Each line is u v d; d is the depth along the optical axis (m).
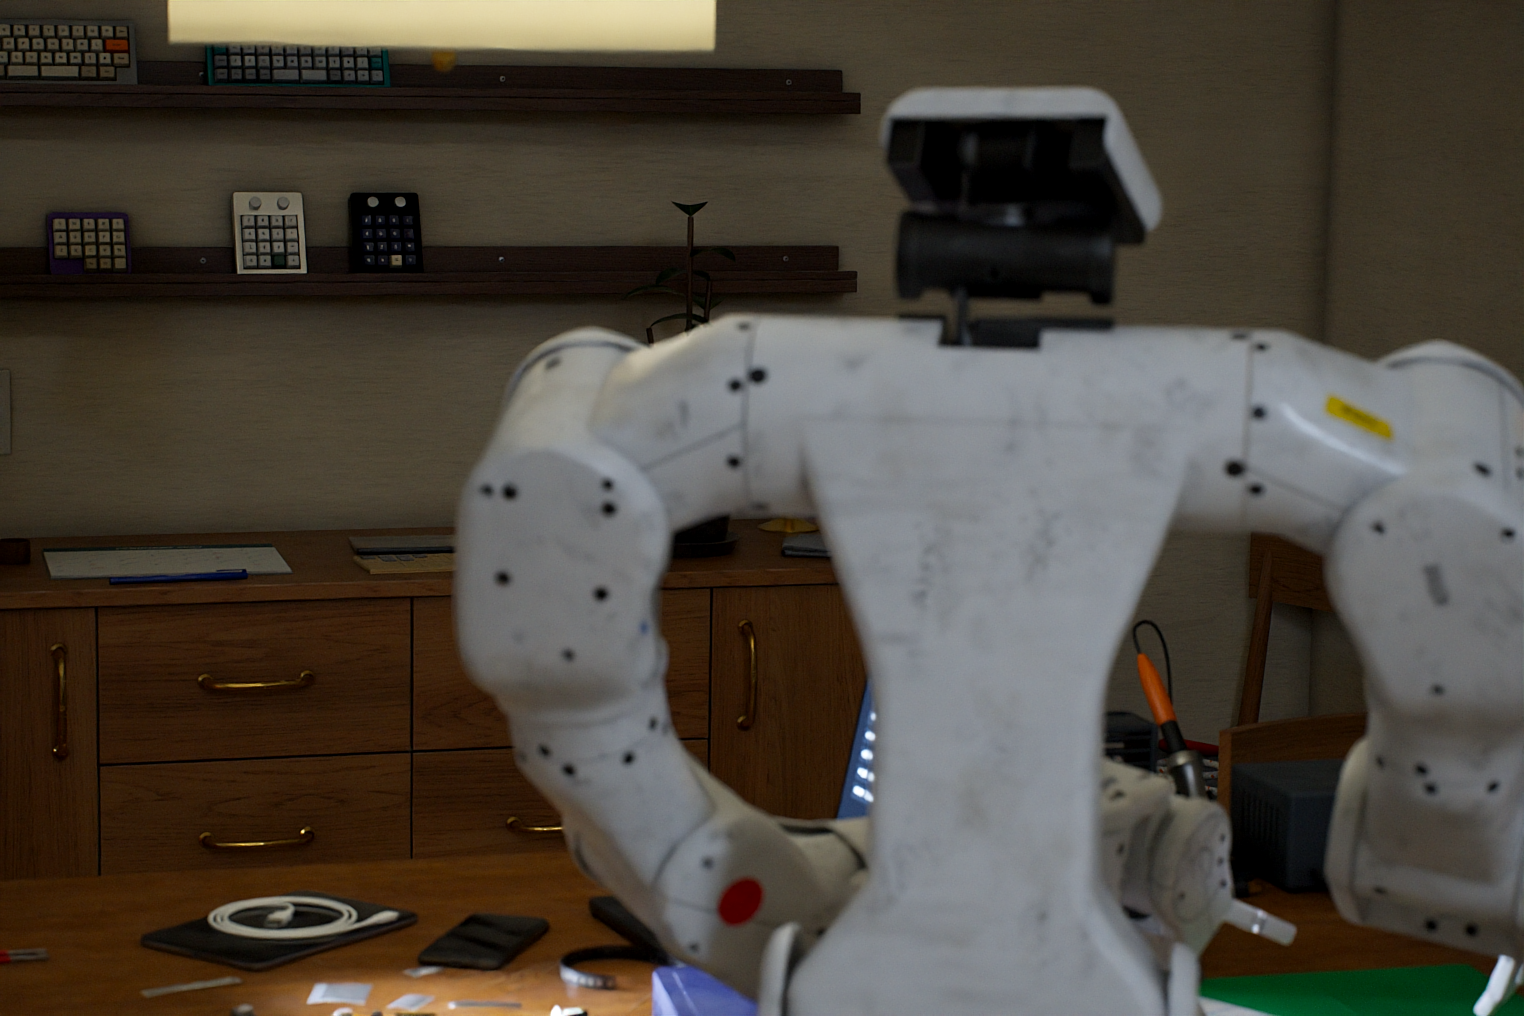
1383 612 1.697
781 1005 1.797
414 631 4.356
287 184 4.680
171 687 4.277
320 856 4.361
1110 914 1.724
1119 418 1.686
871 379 1.706
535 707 1.813
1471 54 4.687
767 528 4.803
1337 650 5.128
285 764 4.332
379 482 4.772
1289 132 5.092
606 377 1.781
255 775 4.323
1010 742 1.694
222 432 4.701
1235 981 2.734
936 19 4.912
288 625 4.309
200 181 4.646
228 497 4.715
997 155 1.730
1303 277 5.130
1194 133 5.049
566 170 4.788
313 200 4.693
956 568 1.697
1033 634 1.692
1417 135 4.844
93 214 4.597
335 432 4.745
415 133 4.720
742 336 1.730
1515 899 1.873
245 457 4.714
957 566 1.697
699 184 4.845
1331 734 3.734
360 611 4.333
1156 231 5.053
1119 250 5.040
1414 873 1.888
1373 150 4.976
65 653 4.230
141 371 4.658
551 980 2.707
